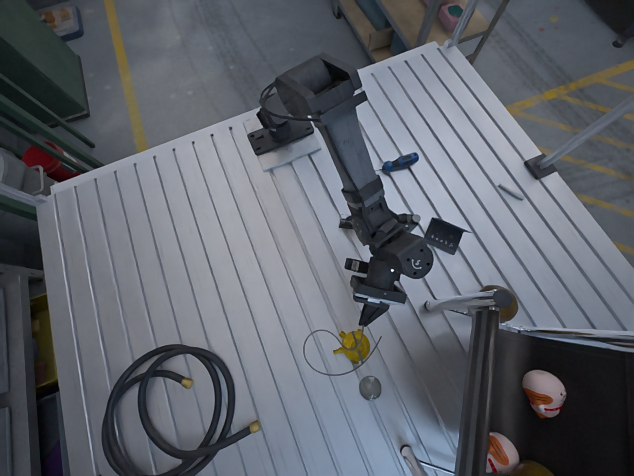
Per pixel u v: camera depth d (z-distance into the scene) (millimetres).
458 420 577
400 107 814
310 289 669
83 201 764
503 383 522
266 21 2110
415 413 584
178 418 599
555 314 637
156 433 585
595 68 1859
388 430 577
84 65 2052
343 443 573
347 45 2007
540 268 662
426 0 1447
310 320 649
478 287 654
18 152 1684
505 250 678
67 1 2268
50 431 1235
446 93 822
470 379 402
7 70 1522
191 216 738
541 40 1948
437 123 792
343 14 2099
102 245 724
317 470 562
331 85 414
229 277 685
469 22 1414
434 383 599
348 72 369
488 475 485
